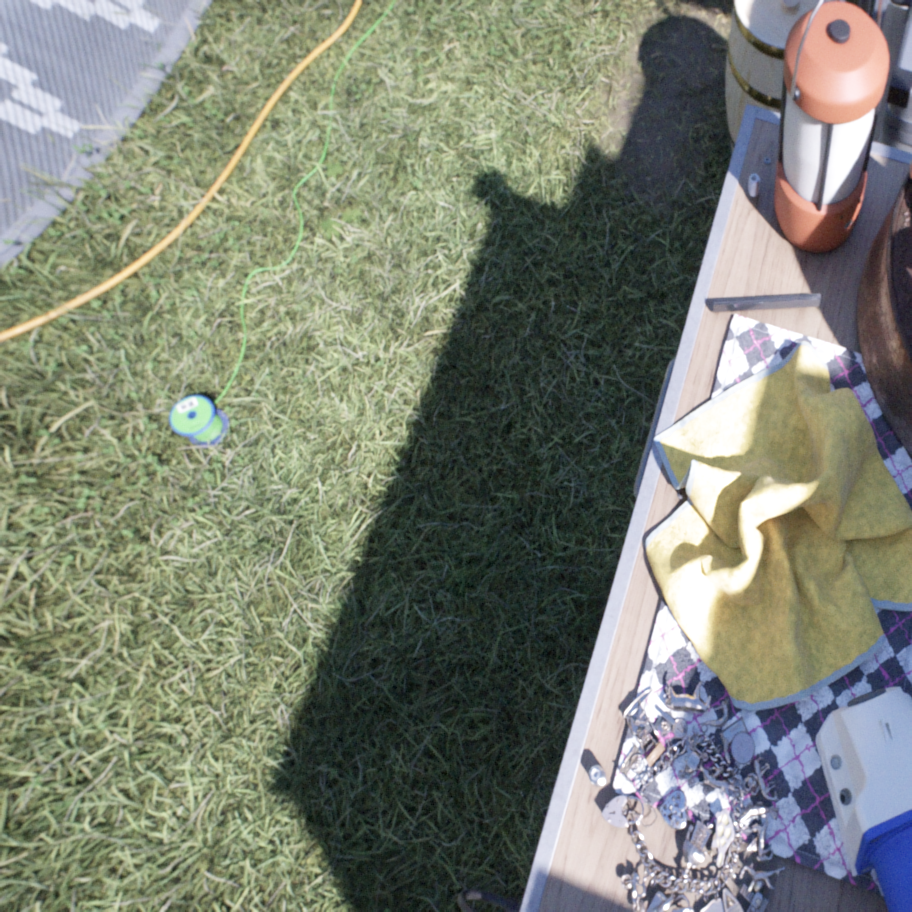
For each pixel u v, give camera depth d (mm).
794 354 612
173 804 1214
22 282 1485
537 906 496
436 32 1736
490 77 1700
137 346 1460
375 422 1428
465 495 1387
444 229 1568
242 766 1231
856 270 660
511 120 1662
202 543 1336
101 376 1438
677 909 489
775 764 524
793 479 586
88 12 1664
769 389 613
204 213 1558
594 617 1297
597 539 1367
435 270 1536
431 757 1242
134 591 1317
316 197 1574
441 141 1640
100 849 1199
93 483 1373
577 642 1289
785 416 597
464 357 1462
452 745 1250
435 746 1248
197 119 1601
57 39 1637
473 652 1277
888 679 545
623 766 519
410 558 1331
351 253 1544
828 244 650
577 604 1328
